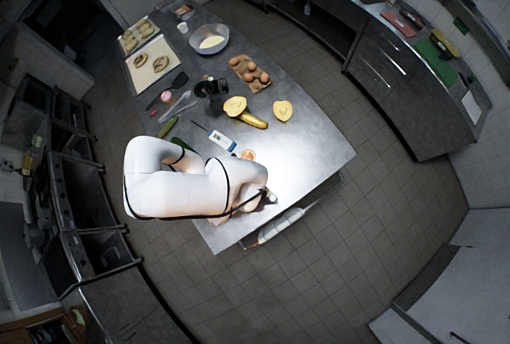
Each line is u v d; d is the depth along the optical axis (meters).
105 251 1.468
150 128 0.860
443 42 0.675
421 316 0.884
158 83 0.899
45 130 1.041
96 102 2.079
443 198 1.448
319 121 0.781
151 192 0.258
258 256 1.590
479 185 1.105
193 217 0.369
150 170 0.331
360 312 1.400
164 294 1.610
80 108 1.847
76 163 1.401
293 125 0.789
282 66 1.824
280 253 1.576
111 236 1.543
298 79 1.784
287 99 0.809
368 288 1.434
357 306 1.416
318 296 1.481
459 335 0.390
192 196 0.303
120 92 2.030
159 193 0.260
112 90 2.063
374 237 1.504
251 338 1.468
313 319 1.446
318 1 1.191
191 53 0.908
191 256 1.643
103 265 1.445
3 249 0.432
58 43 1.521
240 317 1.516
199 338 1.506
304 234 1.579
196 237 1.663
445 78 0.724
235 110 0.735
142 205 0.265
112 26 2.463
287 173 0.764
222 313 1.536
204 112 0.838
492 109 0.624
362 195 1.571
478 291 0.519
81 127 1.782
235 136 0.806
